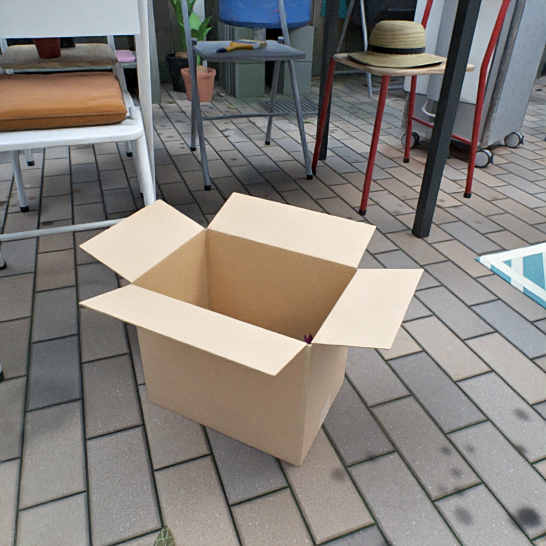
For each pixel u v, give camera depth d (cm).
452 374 100.8
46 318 113.0
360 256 85.6
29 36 69.1
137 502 75.2
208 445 84.4
